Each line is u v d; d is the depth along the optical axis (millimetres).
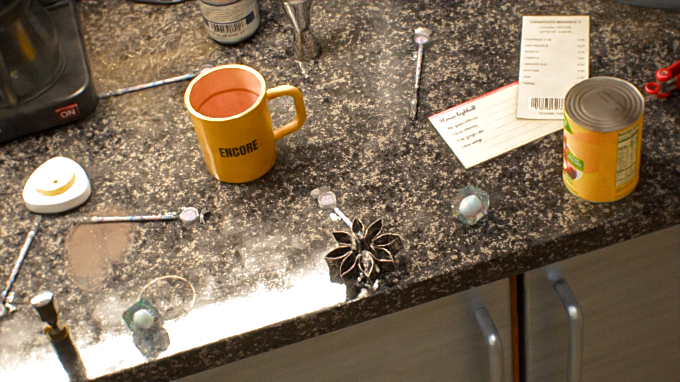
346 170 1342
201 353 1212
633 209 1260
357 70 1446
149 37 1530
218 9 1452
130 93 1465
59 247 1316
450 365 1390
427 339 1344
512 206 1282
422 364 1374
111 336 1230
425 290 1243
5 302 1274
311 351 1301
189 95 1307
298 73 1454
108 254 1300
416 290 1239
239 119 1277
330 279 1246
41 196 1344
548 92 1383
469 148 1341
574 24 1454
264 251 1280
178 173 1368
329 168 1347
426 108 1391
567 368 1396
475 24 1476
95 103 1445
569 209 1270
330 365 1328
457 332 1351
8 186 1386
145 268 1283
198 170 1368
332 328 1243
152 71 1487
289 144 1378
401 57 1452
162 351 1210
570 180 1275
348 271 1224
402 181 1322
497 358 1317
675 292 1424
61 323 1193
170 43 1517
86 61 1452
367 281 1230
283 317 1221
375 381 1371
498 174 1313
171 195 1348
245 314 1229
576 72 1400
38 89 1420
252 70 1318
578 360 1371
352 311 1233
